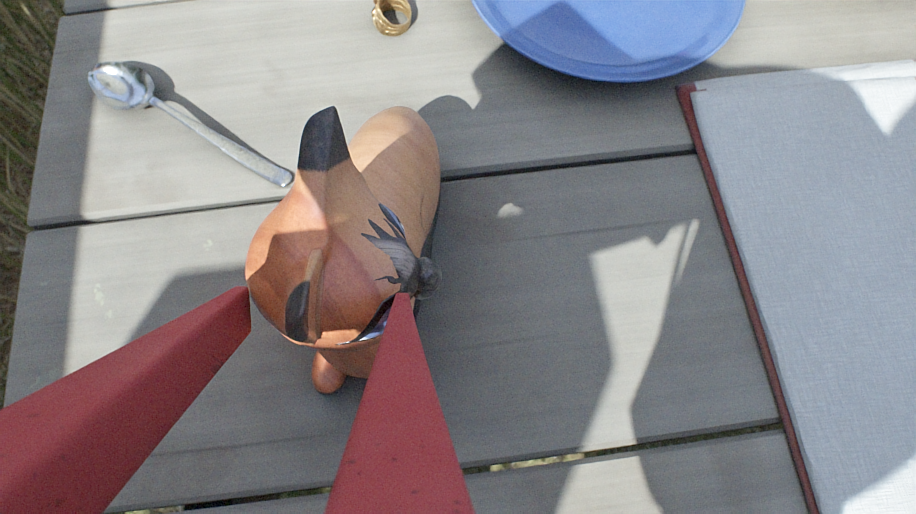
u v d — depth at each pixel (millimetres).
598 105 325
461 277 289
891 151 308
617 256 293
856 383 264
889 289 280
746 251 289
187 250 295
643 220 301
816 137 309
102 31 345
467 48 340
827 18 349
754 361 274
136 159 313
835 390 263
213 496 254
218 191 306
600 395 269
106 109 325
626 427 264
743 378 272
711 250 295
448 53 338
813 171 303
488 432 263
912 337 272
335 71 334
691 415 266
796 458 257
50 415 89
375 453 83
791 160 305
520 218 301
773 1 354
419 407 97
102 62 324
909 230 292
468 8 350
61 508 83
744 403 267
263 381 271
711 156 308
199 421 265
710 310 283
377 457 82
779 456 259
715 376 272
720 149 308
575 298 286
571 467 258
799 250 287
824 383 264
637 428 264
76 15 350
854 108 315
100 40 343
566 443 261
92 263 292
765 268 285
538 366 274
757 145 308
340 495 74
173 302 285
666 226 299
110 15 350
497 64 335
